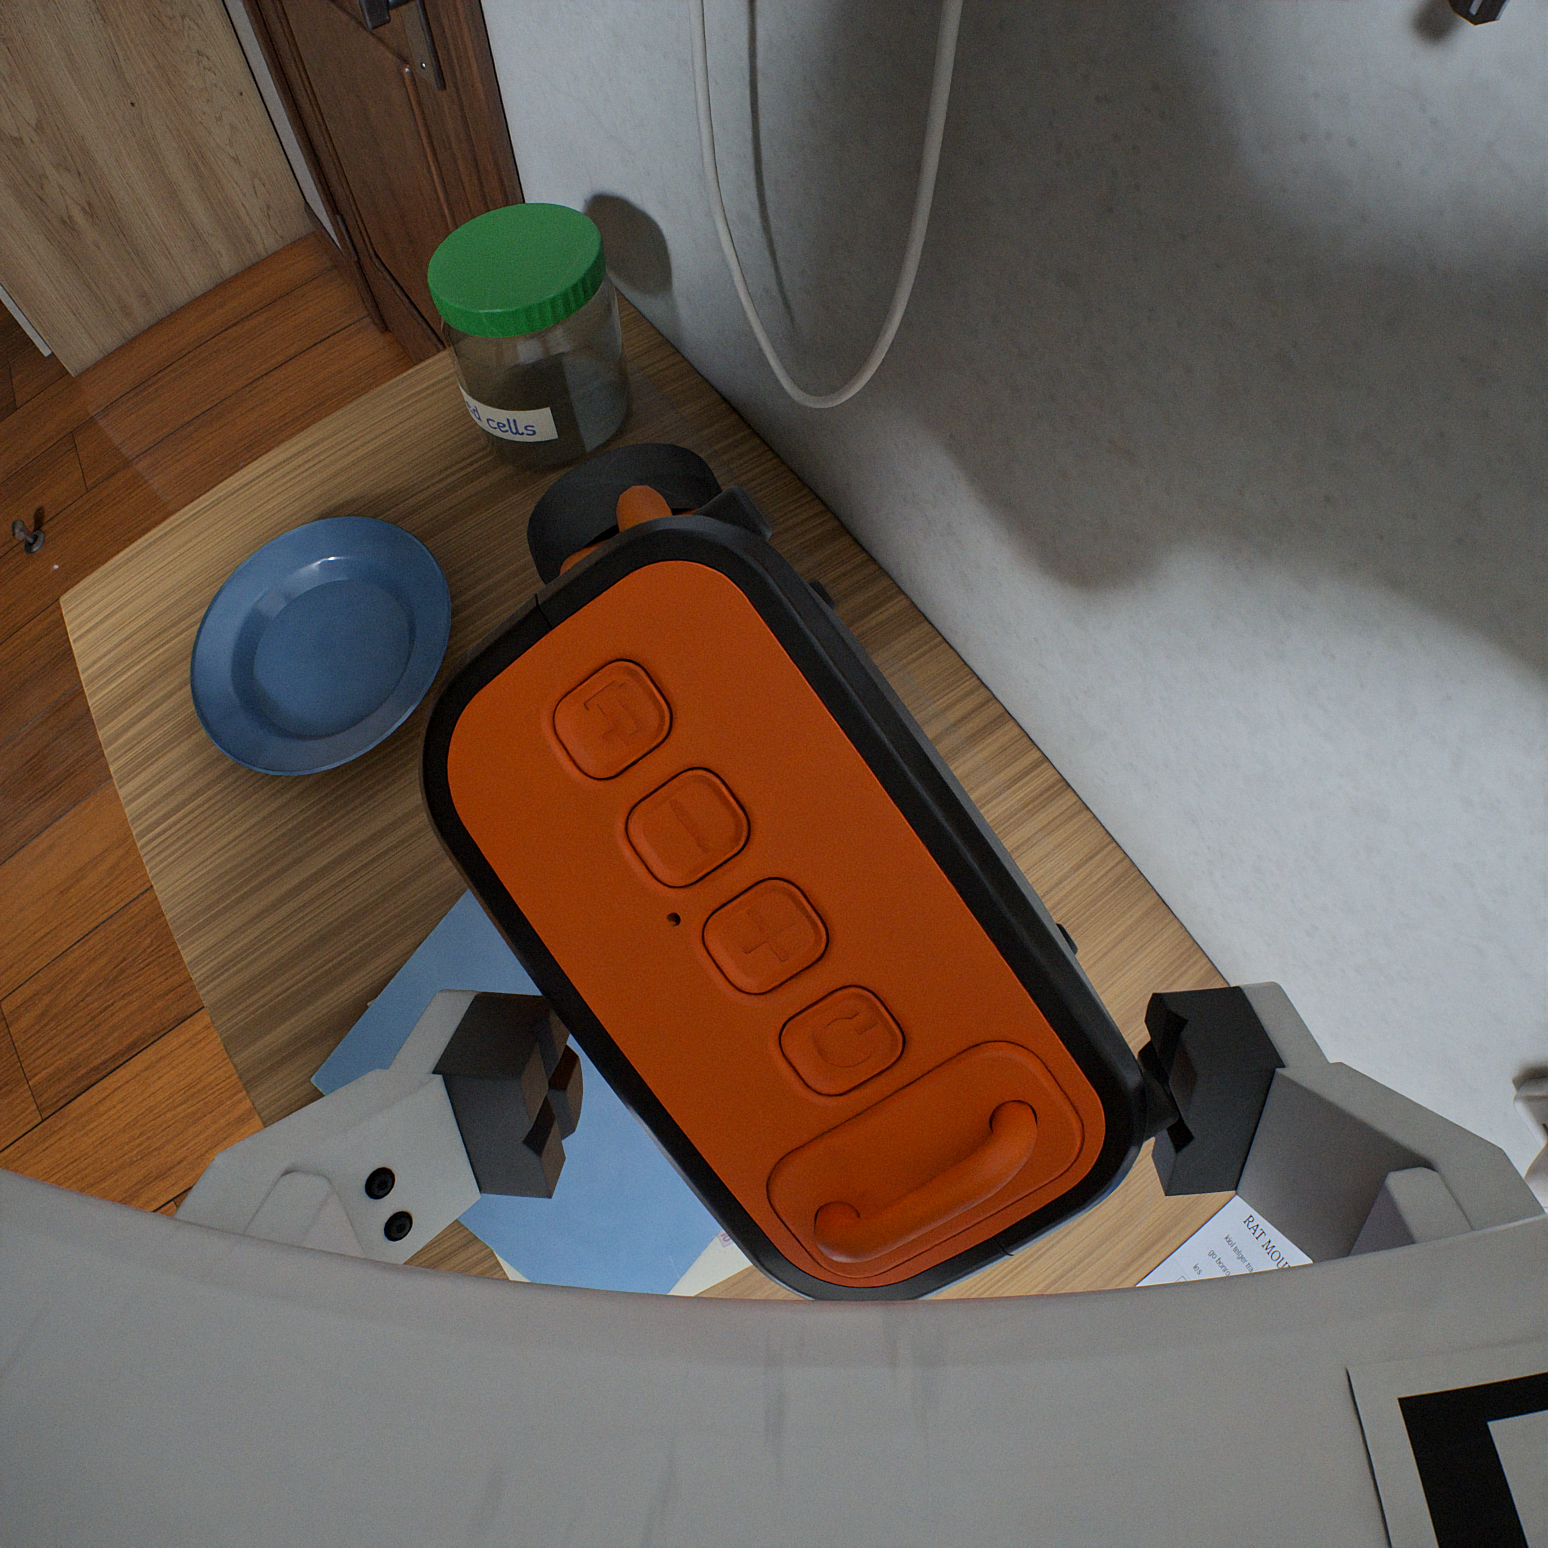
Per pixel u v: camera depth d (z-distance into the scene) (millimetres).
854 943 83
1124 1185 335
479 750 87
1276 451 200
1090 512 278
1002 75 192
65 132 1114
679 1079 86
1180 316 200
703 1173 86
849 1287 85
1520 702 173
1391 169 130
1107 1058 81
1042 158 201
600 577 85
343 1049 343
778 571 83
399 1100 83
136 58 1096
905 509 379
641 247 433
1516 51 95
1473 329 137
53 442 1454
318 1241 67
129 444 1444
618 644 84
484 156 497
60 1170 1009
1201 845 330
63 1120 1035
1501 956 215
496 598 420
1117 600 293
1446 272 134
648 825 86
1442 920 231
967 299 263
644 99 335
